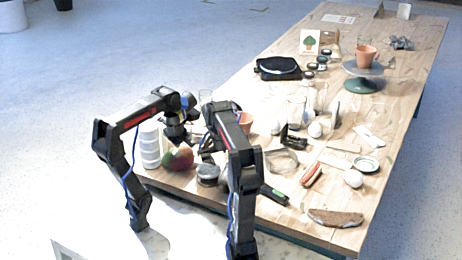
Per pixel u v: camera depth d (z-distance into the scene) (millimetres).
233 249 1341
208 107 1350
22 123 3452
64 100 3756
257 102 2167
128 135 3318
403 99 2200
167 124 1526
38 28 5169
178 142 1578
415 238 2473
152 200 1538
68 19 5428
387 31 2976
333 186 1648
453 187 2836
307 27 3035
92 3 5955
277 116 2061
